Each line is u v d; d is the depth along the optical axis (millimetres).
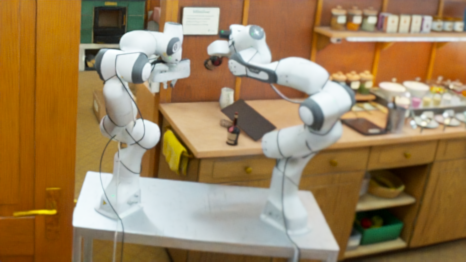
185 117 2656
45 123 1403
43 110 1393
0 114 1383
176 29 2185
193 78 2865
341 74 2863
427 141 2473
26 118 1401
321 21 2895
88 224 1926
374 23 2792
